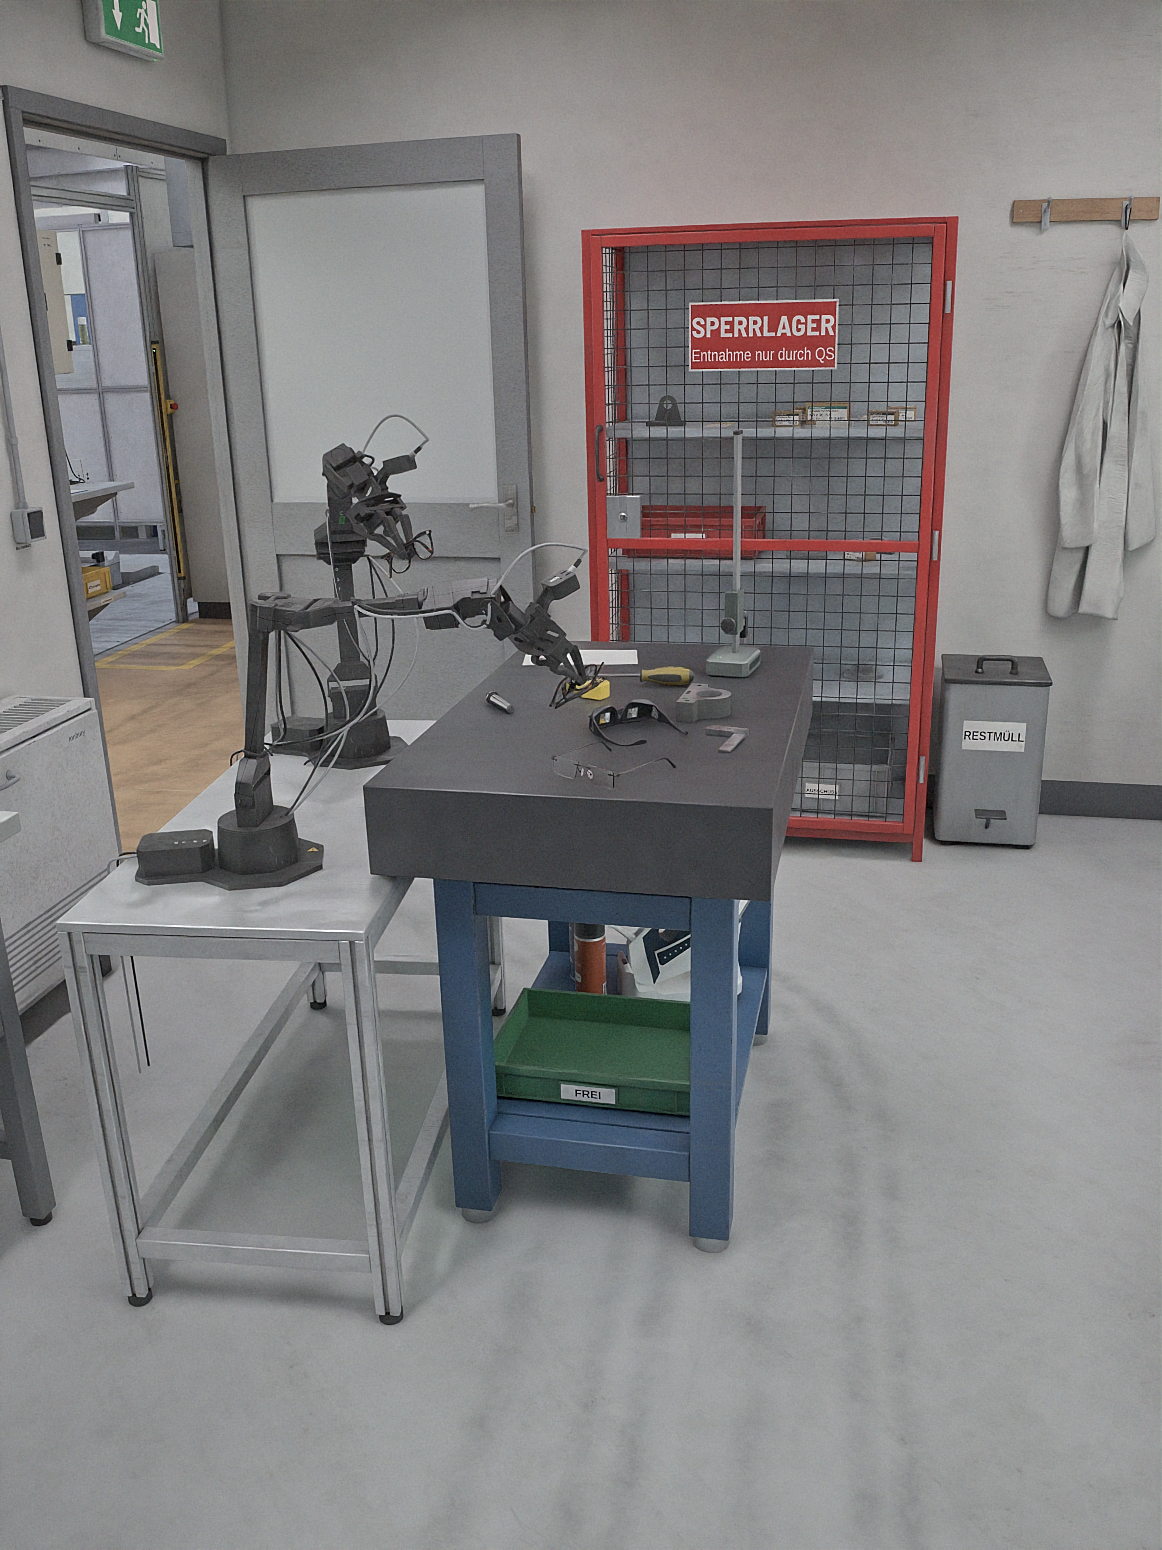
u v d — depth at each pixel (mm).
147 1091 2844
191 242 6943
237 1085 2616
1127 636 4047
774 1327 2125
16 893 2912
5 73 3082
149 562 9564
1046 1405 1946
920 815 3892
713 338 3566
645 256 3991
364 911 1981
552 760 2129
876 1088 2786
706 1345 2091
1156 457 3864
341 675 2662
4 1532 1772
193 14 3890
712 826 1929
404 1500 1819
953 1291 2190
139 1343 2120
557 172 3983
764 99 3789
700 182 3902
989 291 3821
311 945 1934
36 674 3351
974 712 3892
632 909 2124
